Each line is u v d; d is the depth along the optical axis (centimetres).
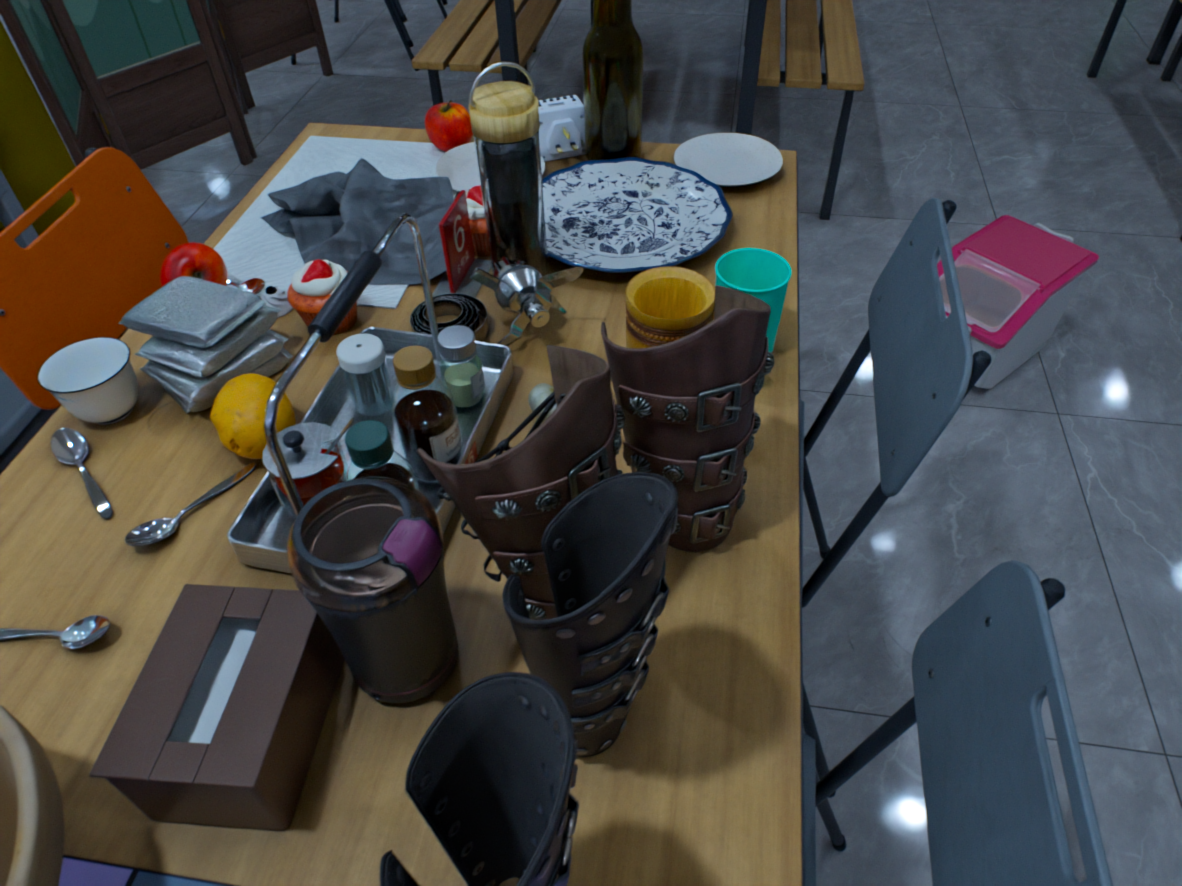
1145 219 244.7
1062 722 53.9
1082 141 278.5
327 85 320.0
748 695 62.3
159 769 50.8
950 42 338.7
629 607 43.5
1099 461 178.9
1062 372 198.8
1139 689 142.4
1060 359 202.1
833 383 197.5
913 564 161.1
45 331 101.0
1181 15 307.3
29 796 45.0
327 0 385.4
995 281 207.7
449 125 117.7
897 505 171.4
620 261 98.9
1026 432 185.2
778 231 106.1
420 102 308.1
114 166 112.9
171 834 56.0
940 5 367.6
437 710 61.9
